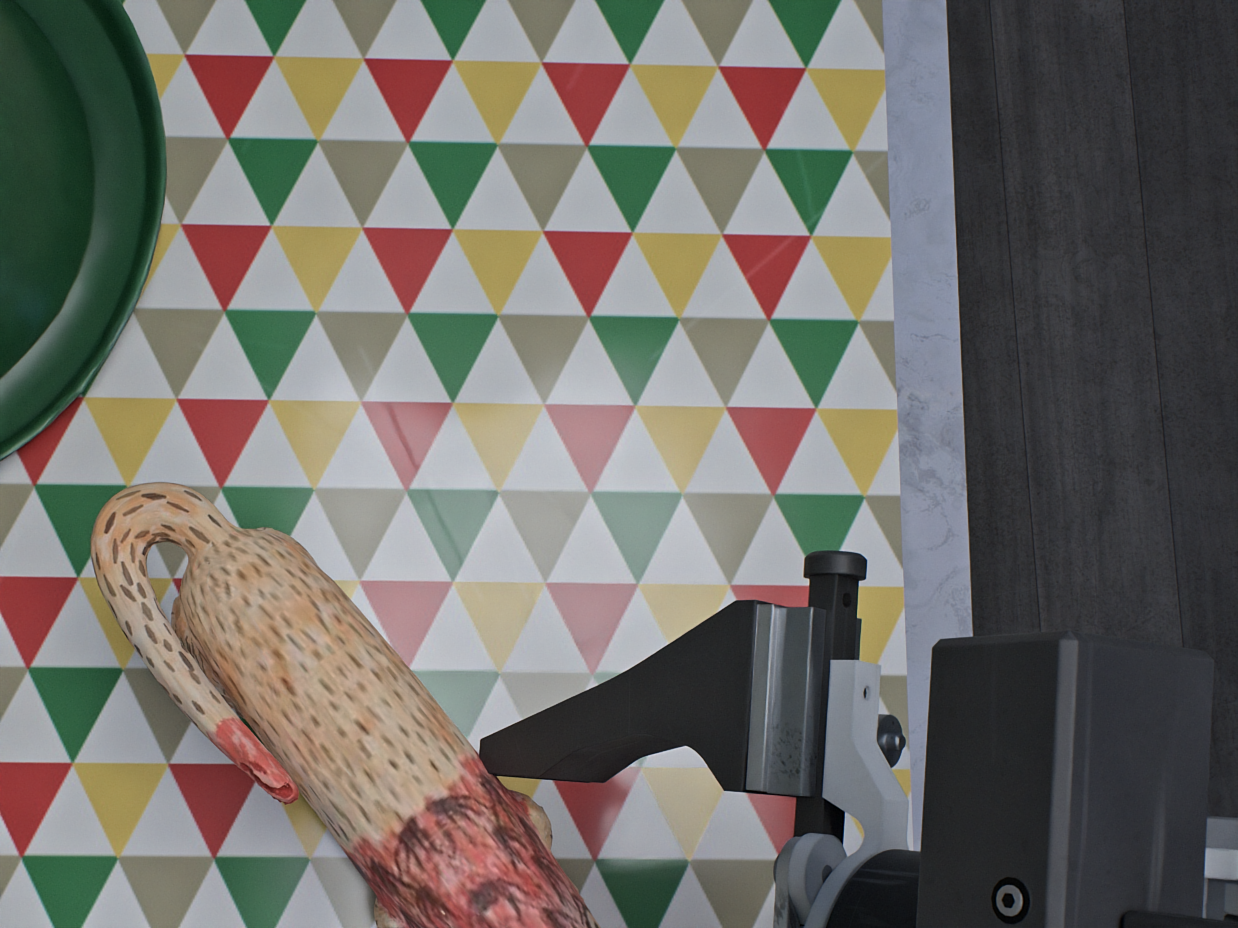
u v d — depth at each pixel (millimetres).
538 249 484
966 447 1310
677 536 474
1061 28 1360
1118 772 202
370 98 488
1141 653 204
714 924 460
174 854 457
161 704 462
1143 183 1345
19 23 464
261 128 486
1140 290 1332
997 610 1293
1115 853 201
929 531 478
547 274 483
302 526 471
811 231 487
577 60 492
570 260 484
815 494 477
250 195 483
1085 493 1308
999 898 205
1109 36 1361
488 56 491
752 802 464
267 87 488
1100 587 1299
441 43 491
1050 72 1355
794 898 292
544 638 469
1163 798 206
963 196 1338
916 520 478
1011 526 1303
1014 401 1316
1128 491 1310
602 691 346
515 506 473
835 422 480
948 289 488
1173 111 1354
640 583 472
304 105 487
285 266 480
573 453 476
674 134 490
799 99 493
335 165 485
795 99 493
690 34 494
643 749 357
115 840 457
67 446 471
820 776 312
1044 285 1330
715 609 471
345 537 471
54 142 458
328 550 470
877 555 475
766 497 476
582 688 467
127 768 460
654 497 475
